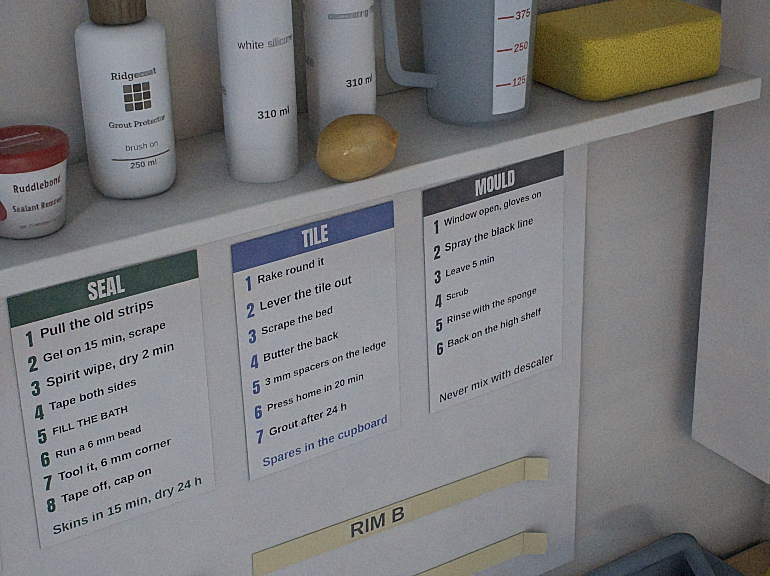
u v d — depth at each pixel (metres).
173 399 1.160
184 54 1.080
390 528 1.339
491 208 1.275
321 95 1.060
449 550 1.391
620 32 1.148
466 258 1.278
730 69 1.225
